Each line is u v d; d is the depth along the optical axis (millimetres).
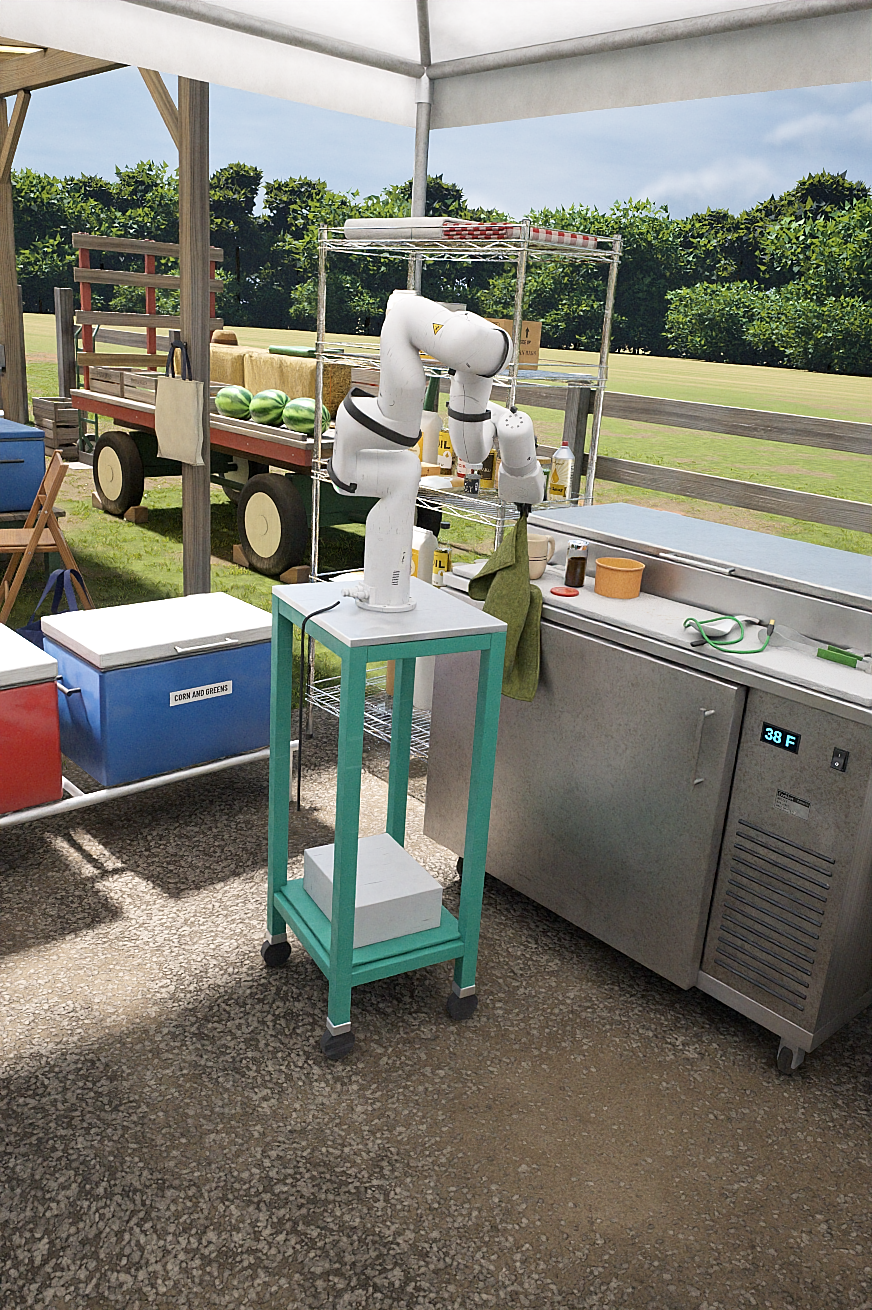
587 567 2651
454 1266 1734
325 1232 1781
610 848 2367
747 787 2118
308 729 3789
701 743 2133
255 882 2838
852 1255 1808
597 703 2323
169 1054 2173
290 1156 1934
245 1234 1766
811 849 2033
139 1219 1781
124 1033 2225
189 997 2354
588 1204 1875
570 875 2476
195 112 4071
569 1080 2178
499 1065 2208
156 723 2913
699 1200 1900
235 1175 1884
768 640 2125
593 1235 1811
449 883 2901
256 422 5961
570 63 3065
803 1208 1898
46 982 2371
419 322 1833
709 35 2731
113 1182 1851
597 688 2316
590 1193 1899
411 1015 2345
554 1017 2372
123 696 2819
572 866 2466
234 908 2710
